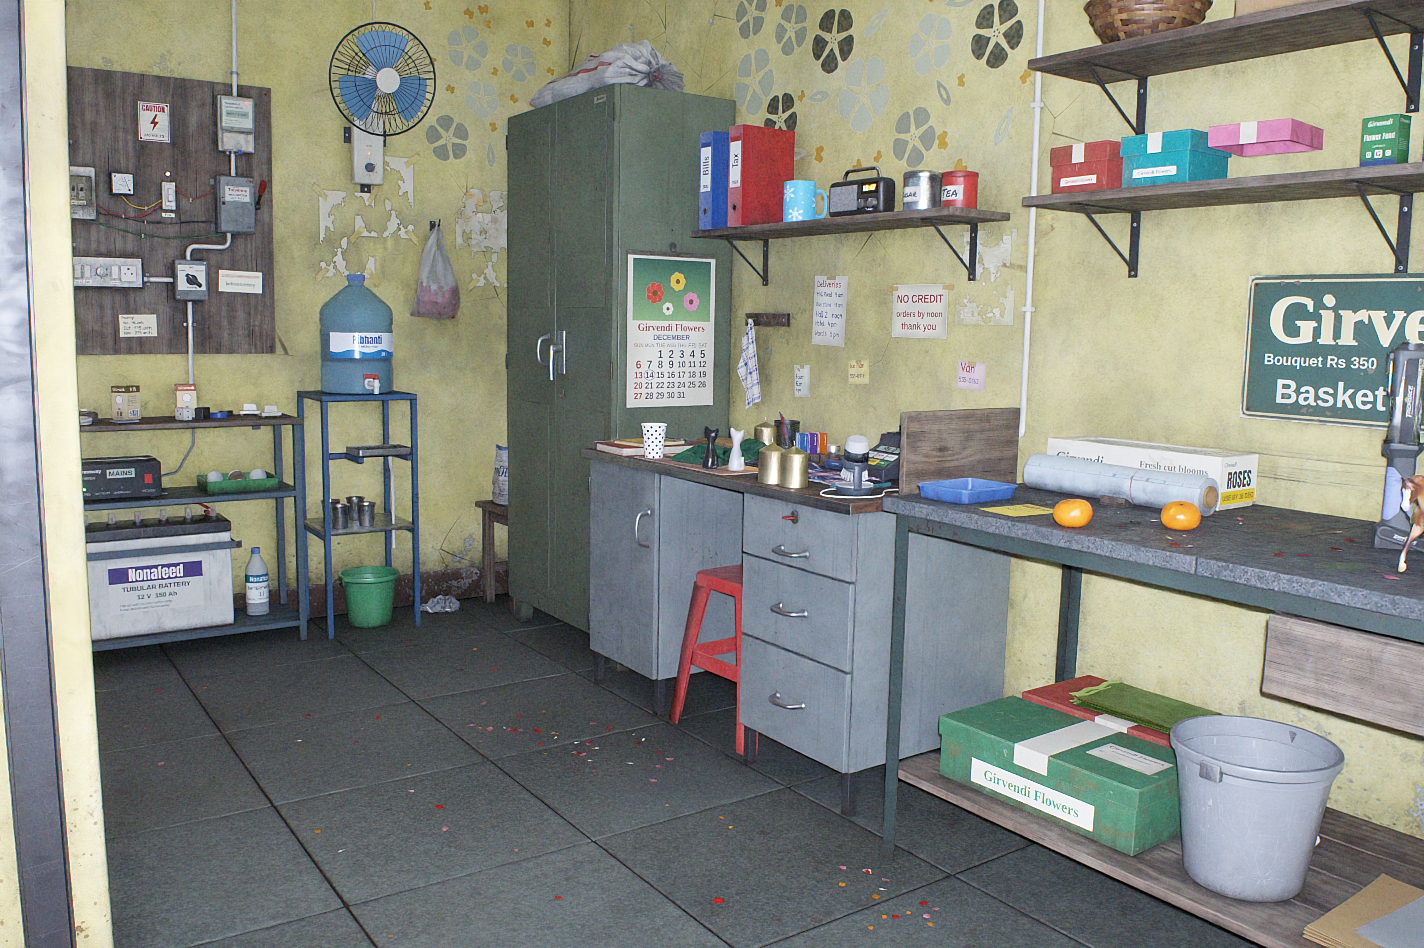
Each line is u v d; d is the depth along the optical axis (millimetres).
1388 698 1568
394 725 3222
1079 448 2527
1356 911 1802
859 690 2643
